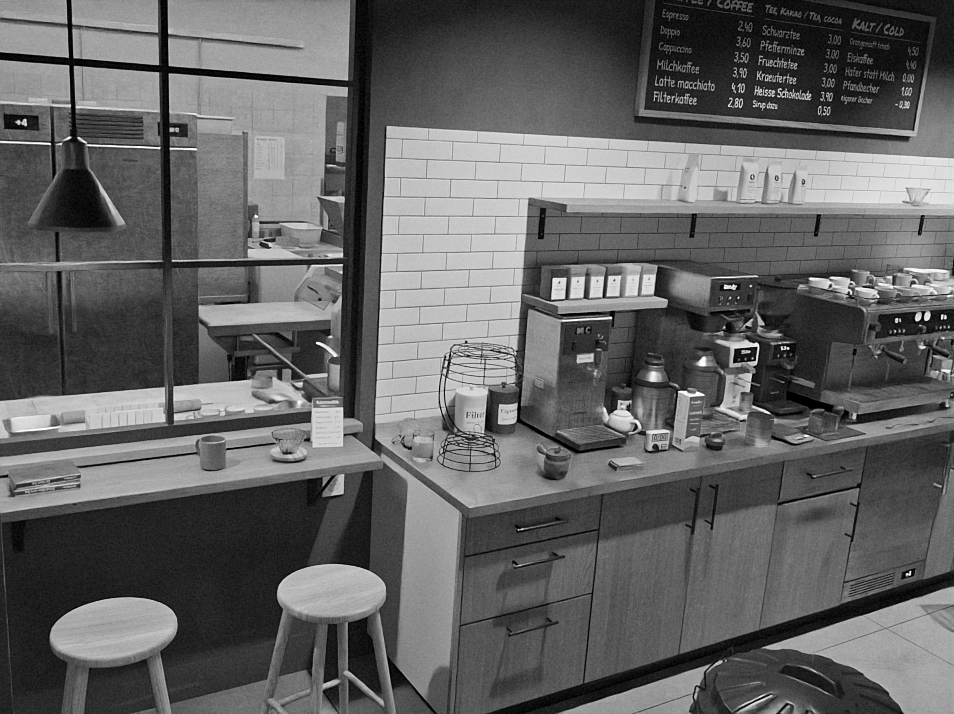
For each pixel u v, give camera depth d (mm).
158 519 3167
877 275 4772
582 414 3650
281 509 3392
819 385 4194
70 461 2902
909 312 4110
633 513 3369
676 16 3728
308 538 3477
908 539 4312
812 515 3904
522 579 3176
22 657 3047
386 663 2920
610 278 3671
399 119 3262
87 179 2464
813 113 4244
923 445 4192
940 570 4518
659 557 3493
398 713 3382
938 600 4492
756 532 3745
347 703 3224
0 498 2714
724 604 3752
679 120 3891
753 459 3567
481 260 3558
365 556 3623
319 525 3487
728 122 3986
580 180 3701
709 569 3654
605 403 4037
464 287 3549
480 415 3569
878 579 4266
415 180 3340
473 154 3432
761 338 4174
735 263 4242
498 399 3612
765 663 2476
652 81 3745
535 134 3555
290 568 3469
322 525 3494
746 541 3727
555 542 3212
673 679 3703
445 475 3189
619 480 3246
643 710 3492
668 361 3938
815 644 4028
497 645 3190
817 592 4052
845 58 4263
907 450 4138
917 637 4140
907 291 4172
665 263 3890
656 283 3867
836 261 4587
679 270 3748
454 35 3291
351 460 3186
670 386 3709
